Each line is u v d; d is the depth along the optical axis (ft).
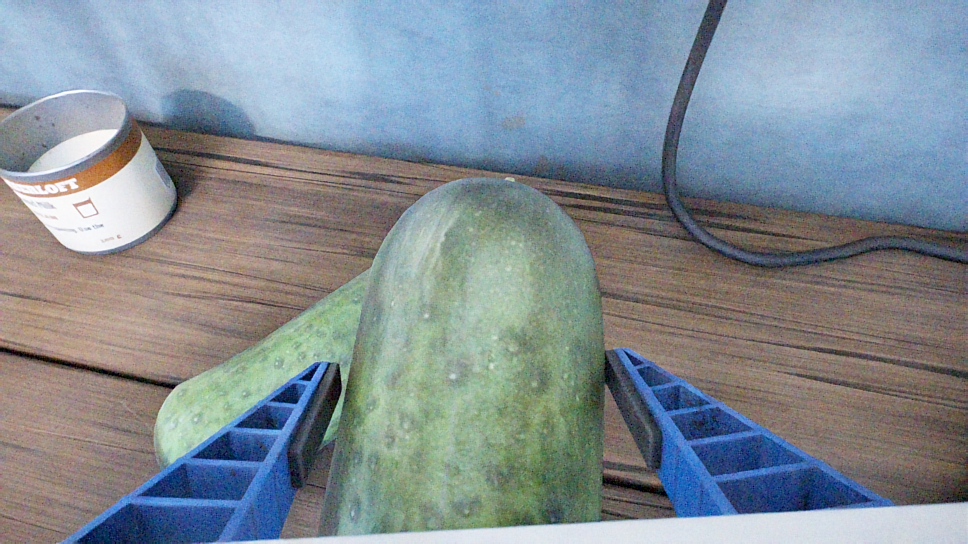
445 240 0.368
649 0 0.962
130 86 1.386
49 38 1.328
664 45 1.014
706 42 0.827
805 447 0.837
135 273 1.089
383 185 1.204
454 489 0.310
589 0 0.985
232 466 0.284
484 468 0.315
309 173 1.236
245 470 0.284
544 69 1.103
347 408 0.374
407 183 1.205
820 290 1.000
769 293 1.001
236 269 1.084
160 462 0.735
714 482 0.258
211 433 0.710
